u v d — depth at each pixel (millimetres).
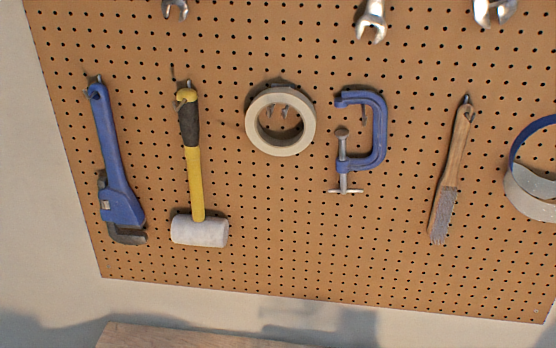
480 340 1081
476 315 1006
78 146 903
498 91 734
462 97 747
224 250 1002
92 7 748
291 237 956
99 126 836
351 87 763
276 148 799
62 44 791
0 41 829
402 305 1020
